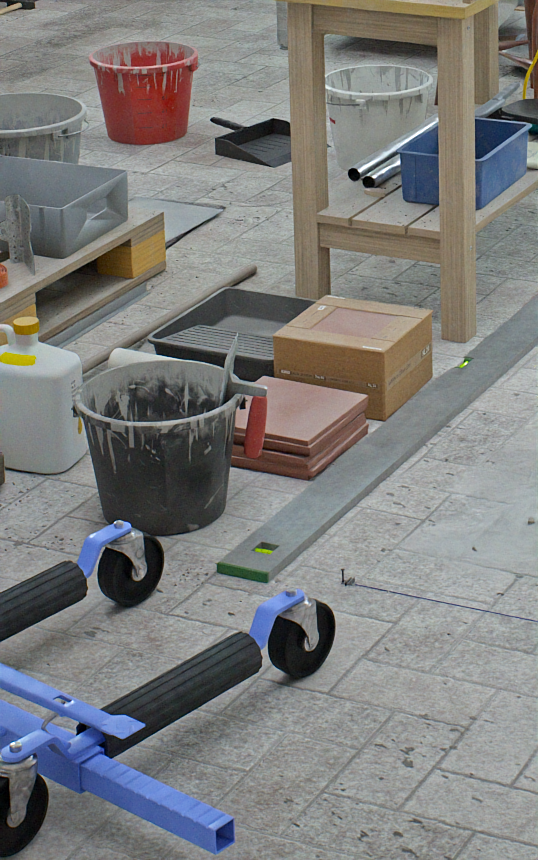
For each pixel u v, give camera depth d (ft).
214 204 19.714
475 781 11.253
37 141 18.826
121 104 21.334
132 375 14.339
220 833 10.556
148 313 17.317
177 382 14.397
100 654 12.466
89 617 12.858
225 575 13.312
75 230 17.151
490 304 17.420
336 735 11.663
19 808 10.667
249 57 24.474
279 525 13.778
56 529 13.900
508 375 16.098
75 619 12.838
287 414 14.808
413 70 20.991
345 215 16.884
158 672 12.277
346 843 10.772
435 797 11.125
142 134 21.415
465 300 16.587
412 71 21.000
